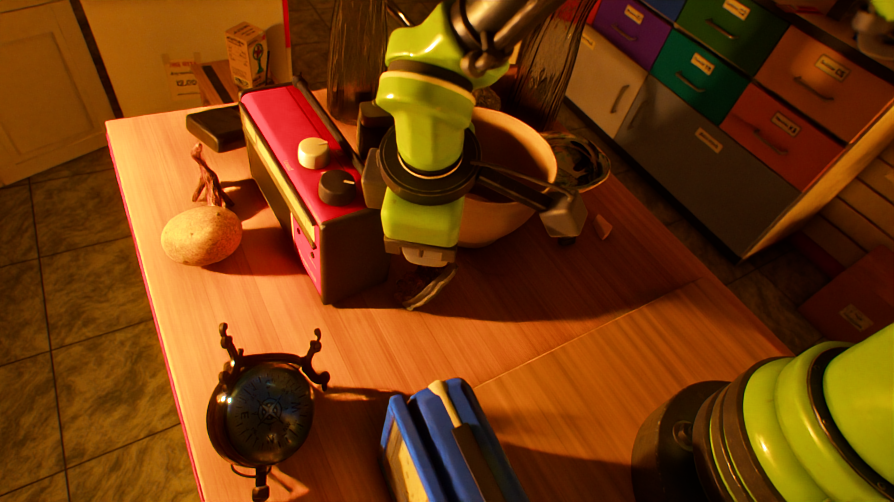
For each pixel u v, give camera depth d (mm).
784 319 1874
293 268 515
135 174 557
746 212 1847
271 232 539
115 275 1482
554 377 474
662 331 534
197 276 488
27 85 1501
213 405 354
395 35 262
